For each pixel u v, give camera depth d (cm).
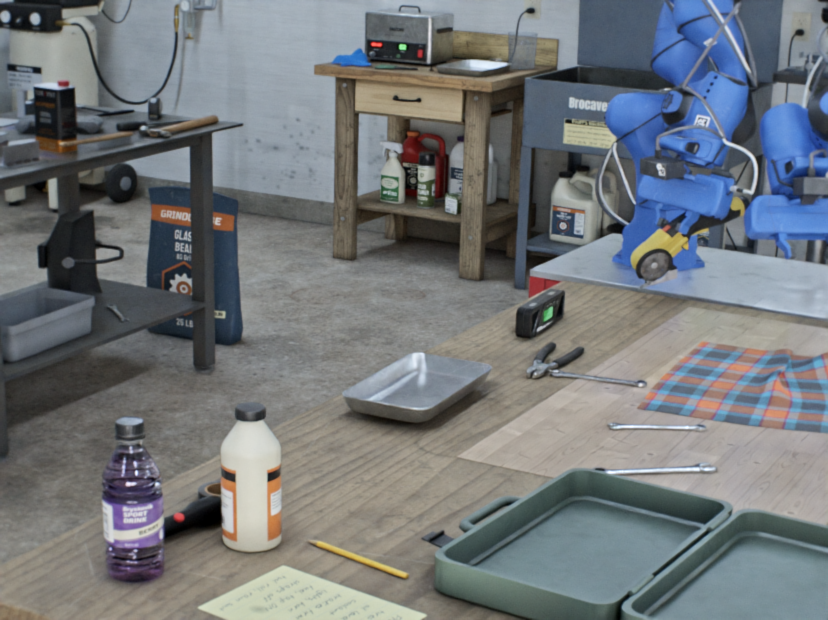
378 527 192.3
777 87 583.0
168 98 716.7
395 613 170.1
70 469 413.1
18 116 475.3
